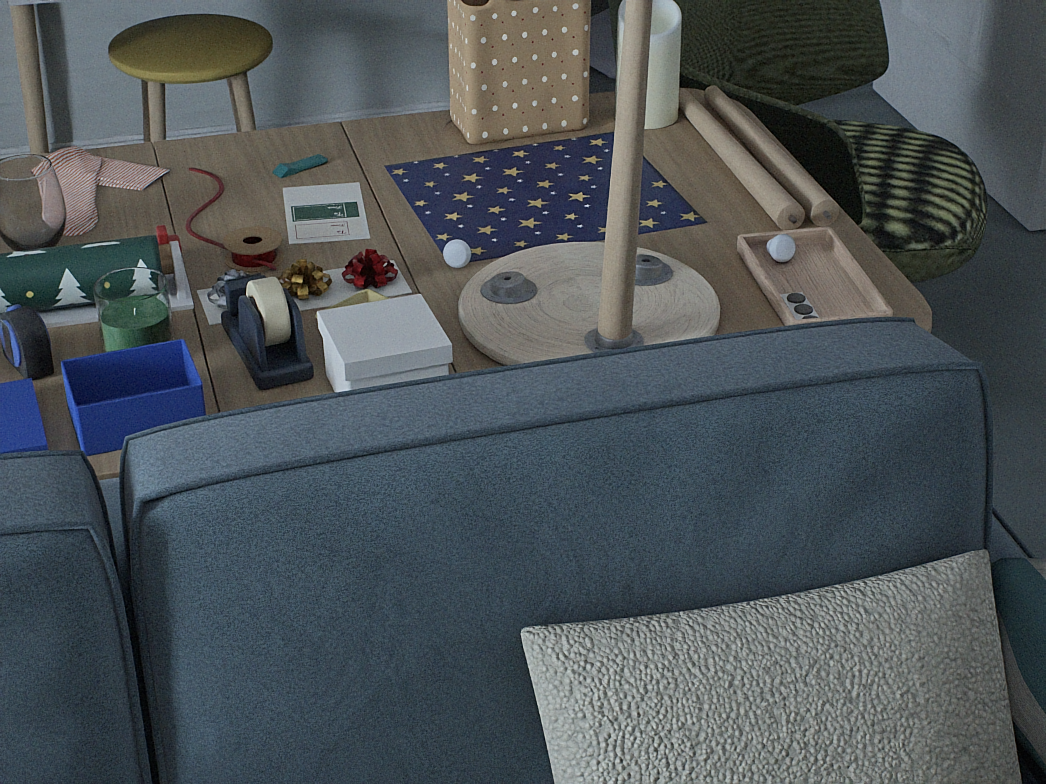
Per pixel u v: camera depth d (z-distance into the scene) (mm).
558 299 2128
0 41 3950
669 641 1570
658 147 2538
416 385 1651
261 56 3607
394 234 2320
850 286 2193
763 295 2185
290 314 2009
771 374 1626
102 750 1520
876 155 3166
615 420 1564
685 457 1577
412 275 2229
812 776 1551
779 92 3393
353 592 1532
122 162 2492
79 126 4092
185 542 1489
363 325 1971
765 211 2372
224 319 2101
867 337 1710
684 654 1564
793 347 1689
